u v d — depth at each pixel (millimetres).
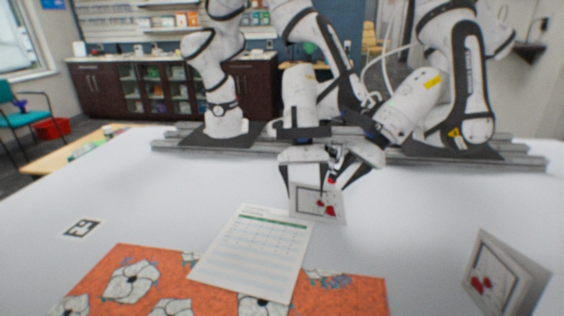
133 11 3972
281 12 722
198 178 962
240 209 796
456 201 795
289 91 711
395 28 9376
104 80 4006
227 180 943
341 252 642
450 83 580
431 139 646
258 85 3593
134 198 869
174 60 3670
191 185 924
